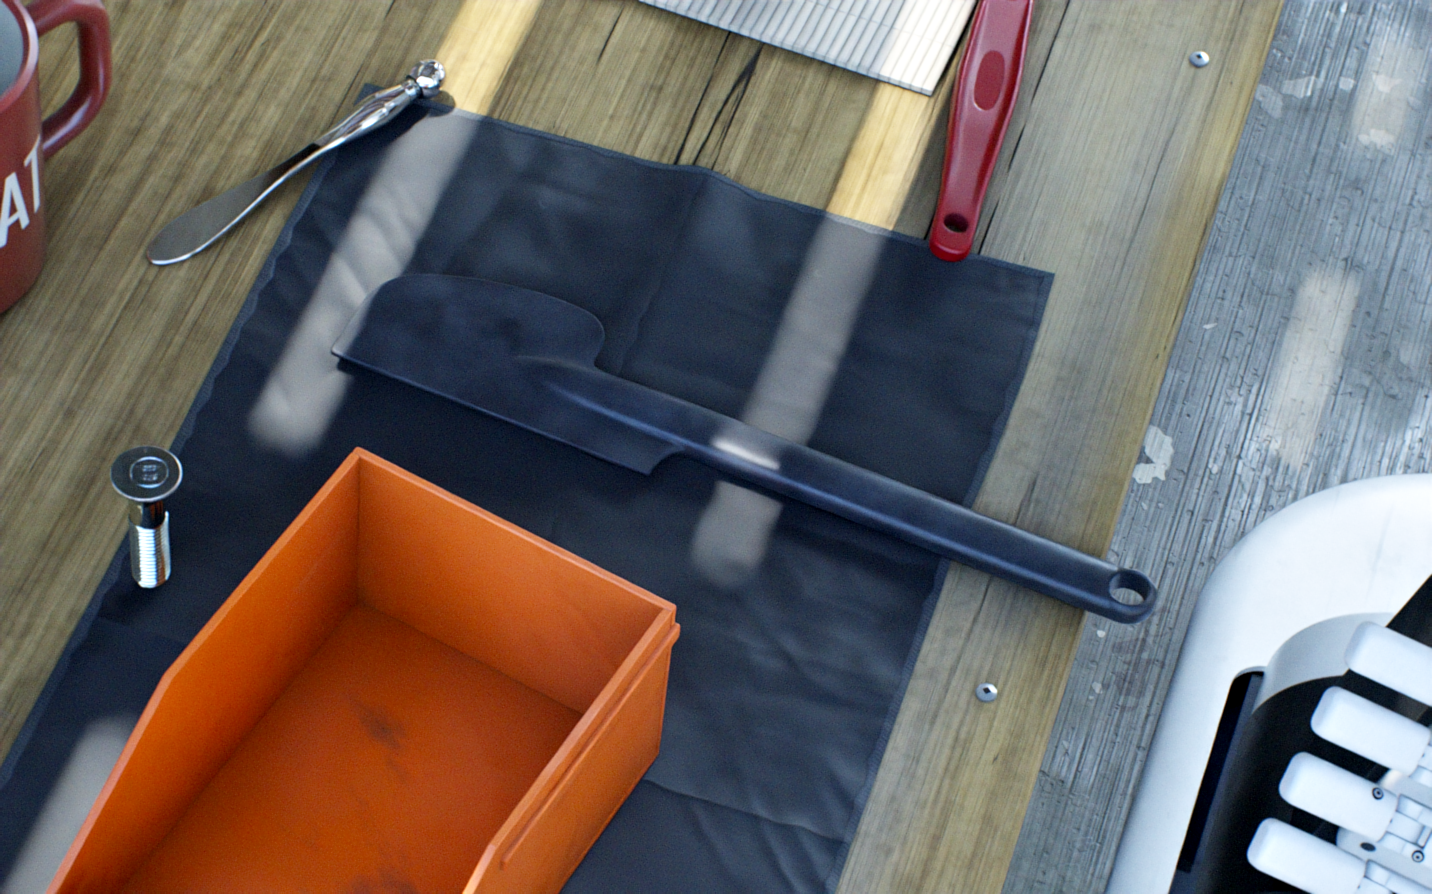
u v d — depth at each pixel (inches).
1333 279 93.59
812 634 47.88
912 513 48.67
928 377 50.70
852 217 52.45
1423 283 93.73
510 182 52.31
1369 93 97.72
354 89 53.22
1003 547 48.44
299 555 44.89
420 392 49.85
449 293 50.58
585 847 45.29
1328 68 98.18
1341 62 98.35
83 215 51.35
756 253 51.82
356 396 49.72
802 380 50.49
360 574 46.97
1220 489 89.13
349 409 49.57
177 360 49.90
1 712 46.23
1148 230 52.72
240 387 49.66
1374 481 70.09
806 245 52.00
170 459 46.20
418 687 46.65
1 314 50.15
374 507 45.83
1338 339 92.37
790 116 53.56
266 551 48.02
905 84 54.02
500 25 54.24
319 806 45.45
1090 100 54.22
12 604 47.24
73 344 49.93
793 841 45.90
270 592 44.57
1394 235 94.67
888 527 48.70
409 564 46.27
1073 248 52.40
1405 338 92.55
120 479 45.94
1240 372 91.46
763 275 51.58
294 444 49.14
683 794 46.21
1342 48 98.68
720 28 54.55
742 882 45.49
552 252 51.54
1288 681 64.73
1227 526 88.45
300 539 44.69
